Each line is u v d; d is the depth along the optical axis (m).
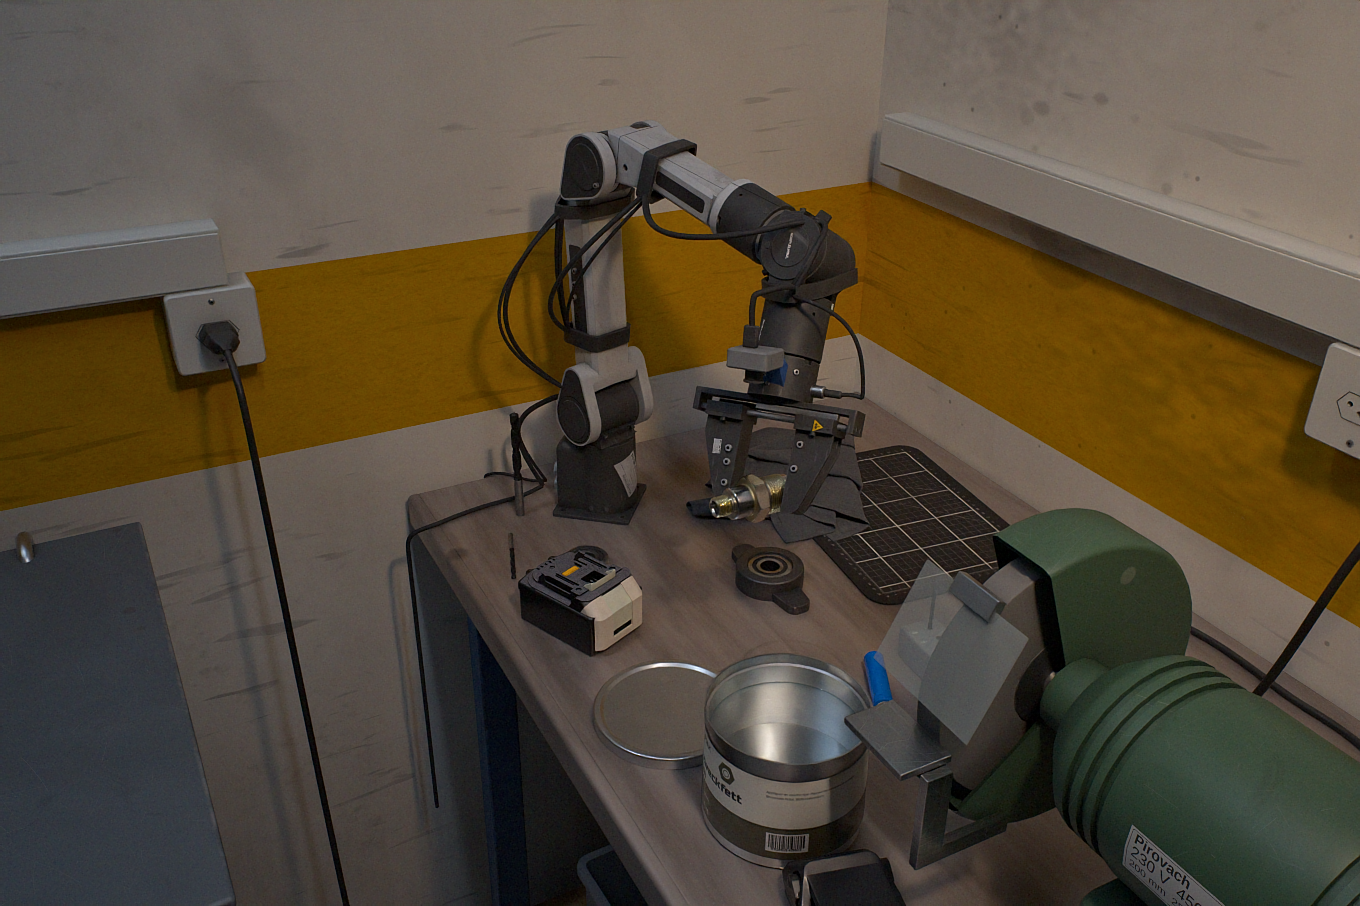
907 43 1.431
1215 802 0.674
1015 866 0.926
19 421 1.190
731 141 1.427
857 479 1.404
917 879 0.913
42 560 1.170
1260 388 1.101
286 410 1.312
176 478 1.288
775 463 1.443
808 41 1.418
